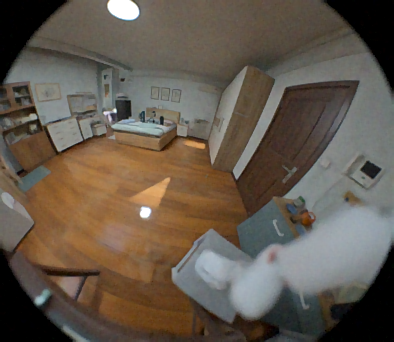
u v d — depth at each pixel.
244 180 1.719
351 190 0.210
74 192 0.836
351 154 0.226
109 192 1.088
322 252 0.050
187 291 0.250
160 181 1.554
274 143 1.099
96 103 1.998
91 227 0.653
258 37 0.581
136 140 2.231
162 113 3.453
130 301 0.307
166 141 2.813
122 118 3.346
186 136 4.147
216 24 0.569
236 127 1.656
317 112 0.482
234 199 1.592
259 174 1.324
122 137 2.183
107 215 0.840
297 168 0.715
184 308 0.364
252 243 0.727
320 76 0.340
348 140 0.242
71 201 0.727
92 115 2.091
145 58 1.717
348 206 0.209
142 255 0.661
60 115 1.074
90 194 0.939
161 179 1.600
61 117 1.120
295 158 0.760
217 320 0.278
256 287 0.106
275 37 0.455
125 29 0.562
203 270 0.325
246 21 0.402
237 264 0.236
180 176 1.790
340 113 0.267
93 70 1.369
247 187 1.560
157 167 1.849
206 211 1.279
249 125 1.600
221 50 1.154
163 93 3.090
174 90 3.020
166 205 1.213
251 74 1.057
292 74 0.674
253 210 1.250
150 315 0.262
